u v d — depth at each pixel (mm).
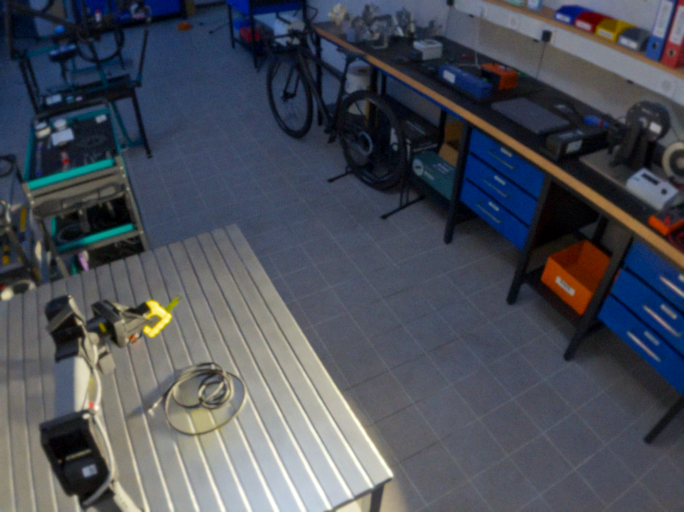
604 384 2109
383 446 1901
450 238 2865
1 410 1151
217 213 3127
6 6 2674
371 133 3174
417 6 3492
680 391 1659
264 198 3263
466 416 2005
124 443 1112
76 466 664
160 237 2931
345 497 1031
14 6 2708
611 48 1940
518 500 1707
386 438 1929
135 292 1521
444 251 2850
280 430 1161
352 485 1053
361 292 2583
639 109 1747
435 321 2427
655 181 1698
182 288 1557
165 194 3303
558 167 1881
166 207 3181
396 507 1702
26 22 8328
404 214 3133
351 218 3093
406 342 2322
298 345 1370
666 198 1634
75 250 2109
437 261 2780
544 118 2189
